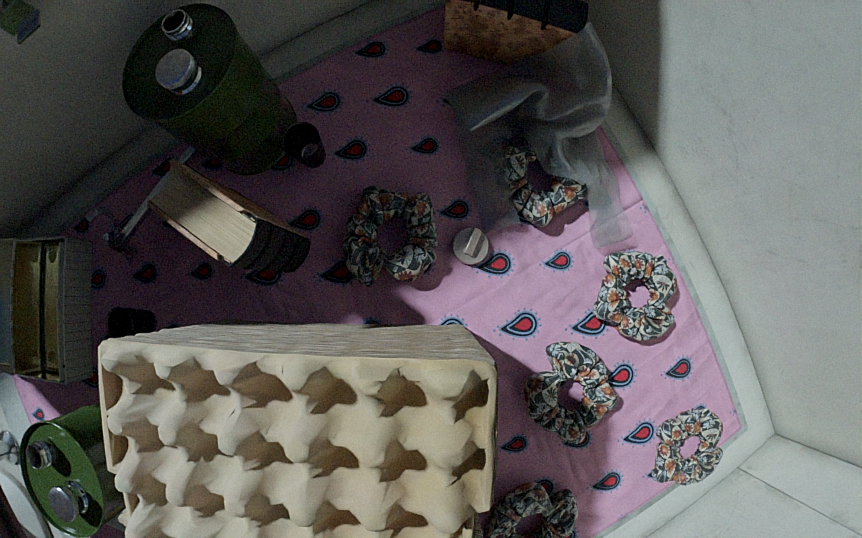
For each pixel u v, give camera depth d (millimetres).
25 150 355
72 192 471
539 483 436
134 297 456
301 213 465
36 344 434
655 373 447
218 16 300
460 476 234
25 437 264
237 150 391
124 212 466
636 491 433
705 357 449
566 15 361
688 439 439
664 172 473
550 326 453
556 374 422
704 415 420
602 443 440
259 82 351
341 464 241
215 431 227
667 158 460
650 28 368
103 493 259
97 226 464
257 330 359
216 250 301
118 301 455
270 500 223
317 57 485
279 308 455
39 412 439
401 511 222
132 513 223
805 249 304
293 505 210
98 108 388
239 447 212
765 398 444
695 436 439
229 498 207
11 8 199
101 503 261
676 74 371
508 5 366
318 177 469
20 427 437
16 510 400
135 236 463
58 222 467
